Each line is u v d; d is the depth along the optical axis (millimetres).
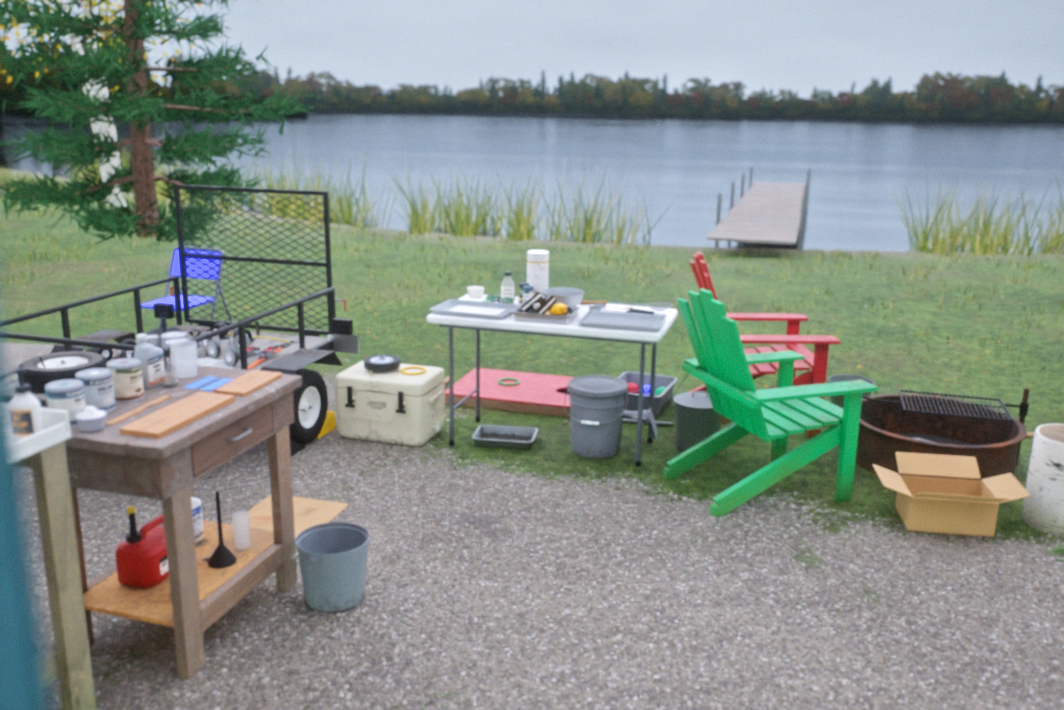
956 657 3219
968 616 3479
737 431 4778
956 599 3598
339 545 3621
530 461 4921
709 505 4411
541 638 3299
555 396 5782
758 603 3550
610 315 4897
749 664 3163
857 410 4360
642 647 3253
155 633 3298
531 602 3536
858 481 4717
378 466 4827
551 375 6225
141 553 3161
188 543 2973
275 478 3470
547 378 6156
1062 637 3349
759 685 3049
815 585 3689
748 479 4319
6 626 661
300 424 4985
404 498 4443
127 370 3153
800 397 4169
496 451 5055
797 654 3224
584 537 4070
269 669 3099
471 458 4952
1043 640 3329
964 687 3053
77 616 2769
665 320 4836
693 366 4631
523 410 5694
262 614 3429
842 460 4410
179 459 2892
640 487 4607
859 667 3154
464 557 3873
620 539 4056
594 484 4636
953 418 5256
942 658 3212
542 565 3819
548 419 5576
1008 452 4634
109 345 4228
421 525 4164
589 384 4992
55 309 4927
